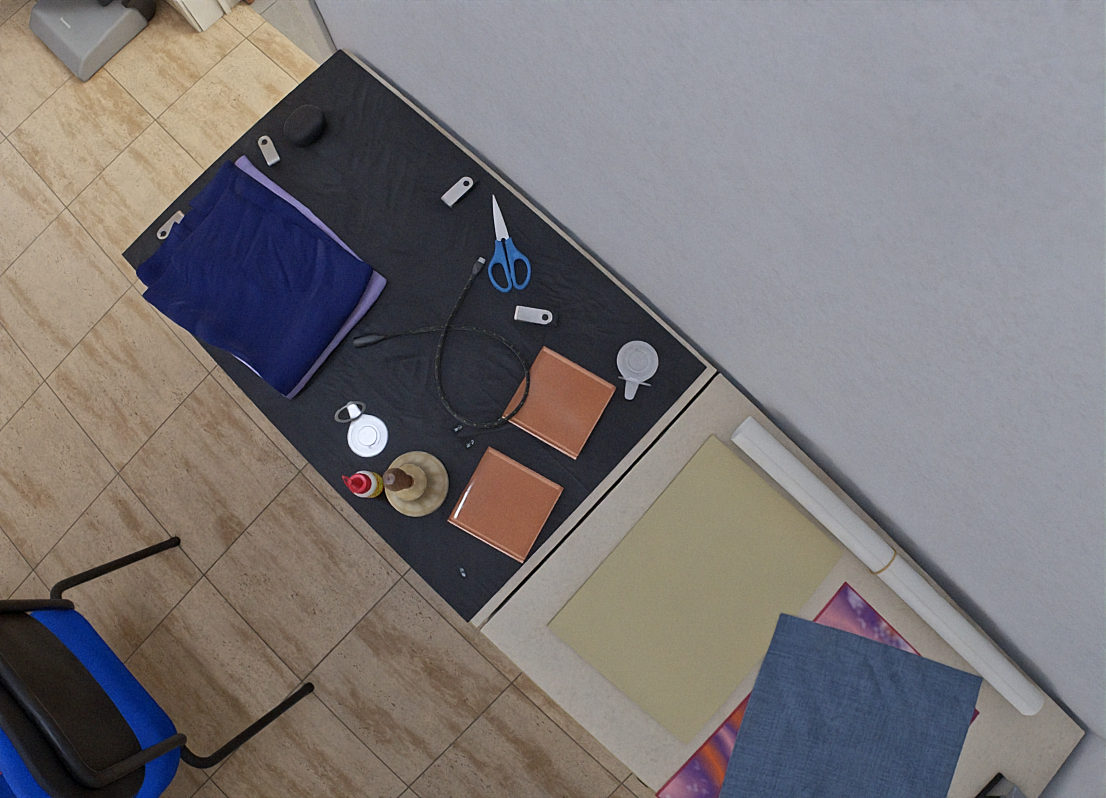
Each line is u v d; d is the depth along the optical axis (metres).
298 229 0.856
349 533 1.548
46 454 1.567
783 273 0.566
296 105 0.905
